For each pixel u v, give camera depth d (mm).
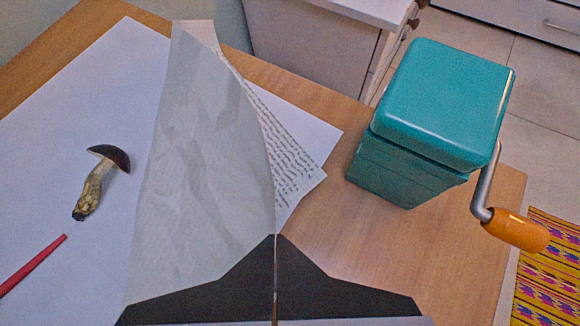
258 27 672
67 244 220
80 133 259
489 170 146
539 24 1011
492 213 137
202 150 169
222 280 81
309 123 257
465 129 131
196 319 65
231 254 167
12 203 234
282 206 224
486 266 206
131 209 229
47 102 274
